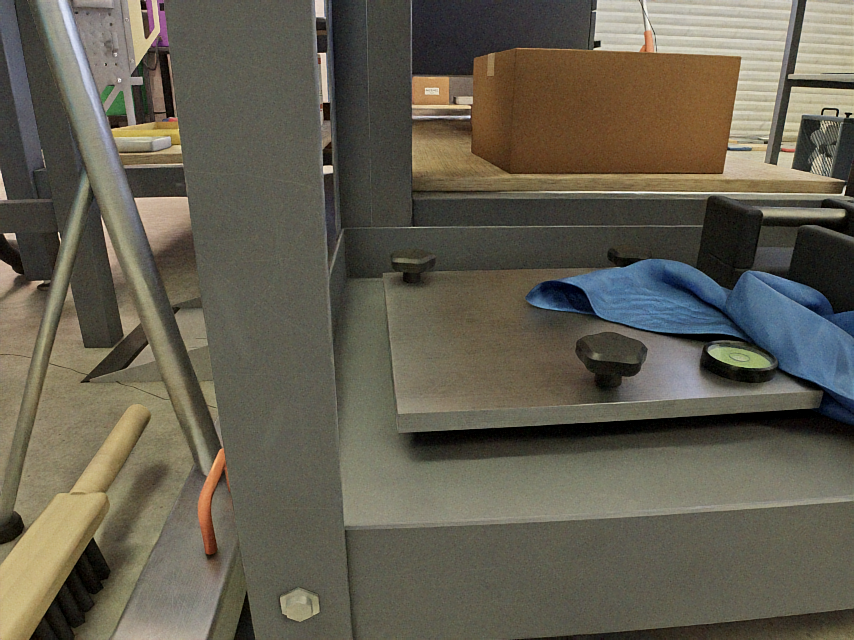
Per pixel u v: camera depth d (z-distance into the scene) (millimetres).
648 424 356
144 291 375
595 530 200
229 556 355
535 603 211
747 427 352
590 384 338
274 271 155
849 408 324
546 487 300
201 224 149
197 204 147
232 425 171
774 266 504
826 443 335
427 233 607
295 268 155
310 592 197
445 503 288
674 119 740
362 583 202
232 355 163
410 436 344
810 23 4038
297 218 150
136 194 961
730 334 383
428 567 201
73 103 329
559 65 700
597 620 217
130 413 495
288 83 138
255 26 133
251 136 142
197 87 137
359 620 208
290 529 187
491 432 348
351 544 195
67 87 326
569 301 459
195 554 355
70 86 326
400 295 480
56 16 313
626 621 218
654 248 629
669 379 343
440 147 1062
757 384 337
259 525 186
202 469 428
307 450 176
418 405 315
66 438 580
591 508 284
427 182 713
